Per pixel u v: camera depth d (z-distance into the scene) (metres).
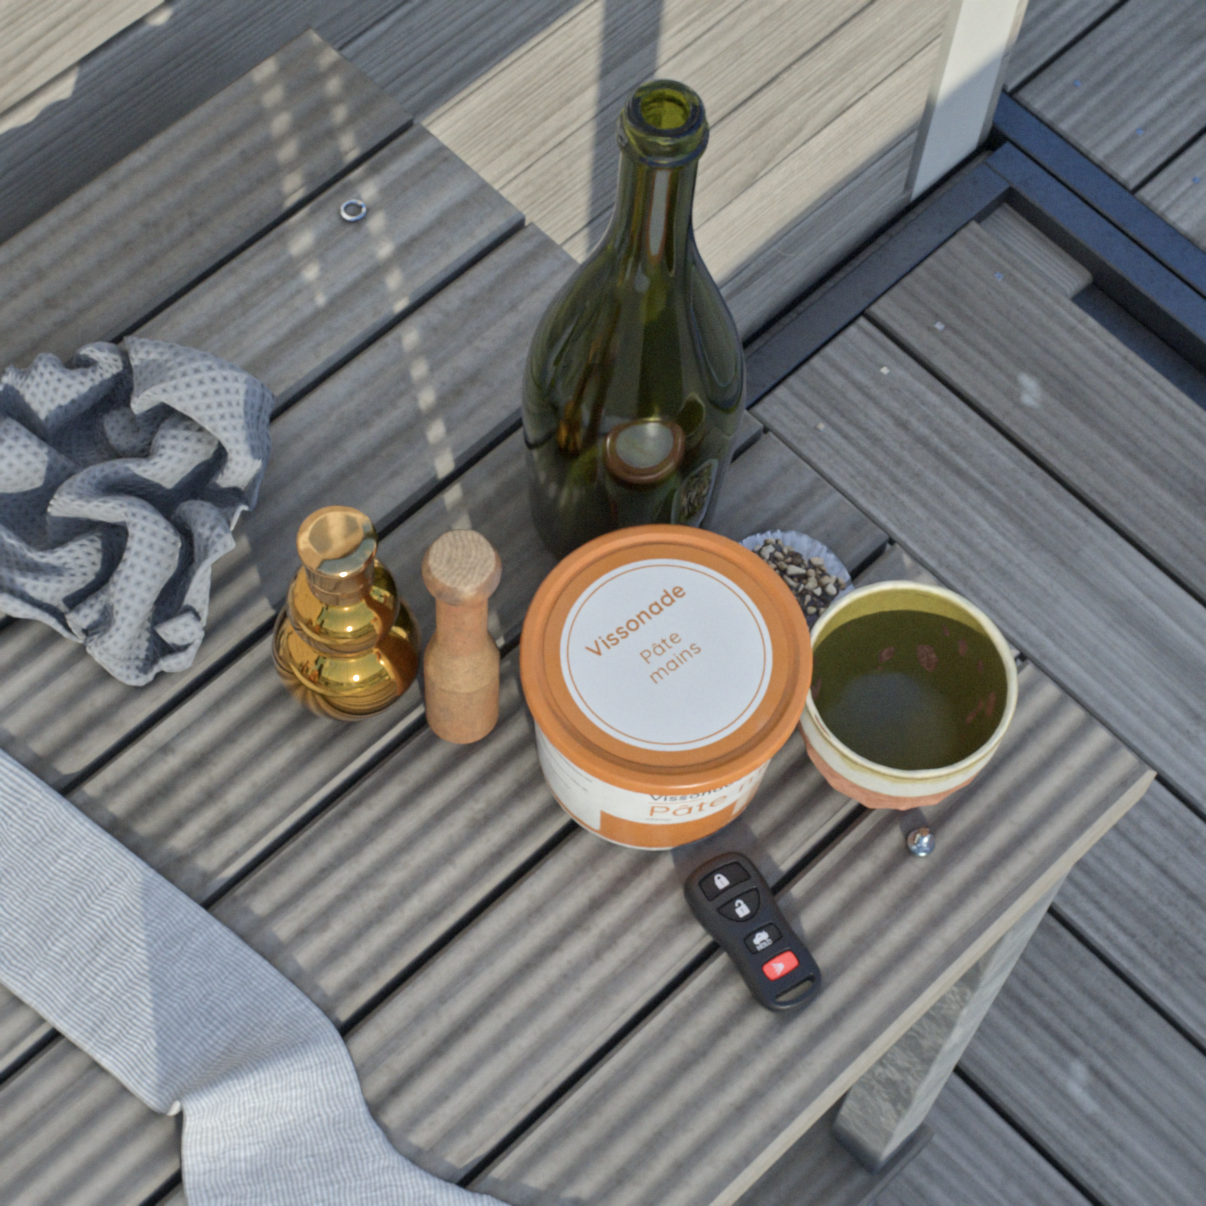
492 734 1.104
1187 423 2.190
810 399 2.182
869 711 1.105
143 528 1.088
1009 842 1.093
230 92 1.250
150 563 1.089
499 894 1.087
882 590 1.062
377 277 1.206
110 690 1.104
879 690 1.107
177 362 1.109
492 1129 1.026
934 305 2.232
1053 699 1.124
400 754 1.097
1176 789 2.041
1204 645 2.095
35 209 1.304
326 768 1.093
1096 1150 1.902
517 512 1.153
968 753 1.080
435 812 1.086
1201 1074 1.932
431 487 1.159
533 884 1.074
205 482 1.131
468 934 1.063
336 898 1.067
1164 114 2.337
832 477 2.149
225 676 1.110
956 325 2.224
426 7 1.451
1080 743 1.115
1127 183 2.301
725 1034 1.049
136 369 1.126
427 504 1.155
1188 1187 1.893
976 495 2.148
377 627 1.038
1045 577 2.116
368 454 1.163
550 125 1.670
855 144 2.103
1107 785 1.107
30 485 1.121
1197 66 2.364
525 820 1.087
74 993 1.039
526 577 1.138
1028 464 2.164
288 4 1.346
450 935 1.074
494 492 1.157
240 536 1.141
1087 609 2.105
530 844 1.082
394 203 1.225
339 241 1.214
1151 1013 1.952
